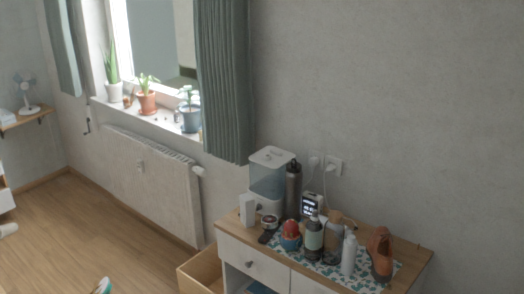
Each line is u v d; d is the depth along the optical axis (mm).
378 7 1437
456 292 1621
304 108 1818
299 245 1635
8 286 2575
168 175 2561
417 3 1340
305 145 1889
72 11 2787
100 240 3001
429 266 1669
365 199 1773
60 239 3012
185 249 2903
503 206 1377
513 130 1272
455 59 1324
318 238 1547
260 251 1708
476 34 1249
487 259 1482
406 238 1700
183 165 2416
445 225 1558
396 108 1532
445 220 1551
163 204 2732
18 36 3204
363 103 1618
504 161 1326
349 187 1808
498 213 1398
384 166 1654
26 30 3240
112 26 2838
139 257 2837
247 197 1780
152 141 2662
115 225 3156
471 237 1499
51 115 3620
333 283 1511
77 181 3731
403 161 1589
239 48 1779
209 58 1889
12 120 3118
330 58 1644
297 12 1666
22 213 3304
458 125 1395
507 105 1260
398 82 1490
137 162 2706
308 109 1806
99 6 2828
